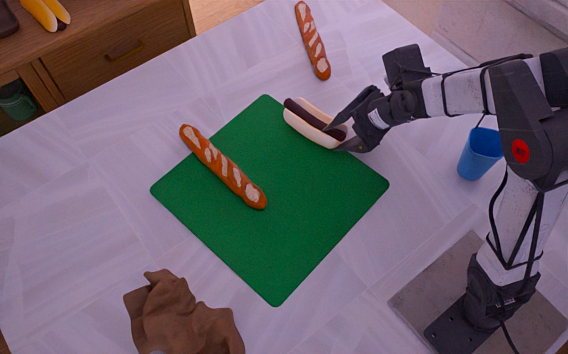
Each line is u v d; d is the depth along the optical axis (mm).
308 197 888
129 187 908
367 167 921
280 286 801
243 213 873
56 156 946
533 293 772
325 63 1040
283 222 863
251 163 929
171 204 884
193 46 1100
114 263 830
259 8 1165
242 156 937
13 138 970
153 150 951
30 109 1252
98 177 920
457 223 862
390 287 803
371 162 932
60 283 812
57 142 964
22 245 849
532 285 652
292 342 758
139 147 956
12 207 888
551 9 1301
